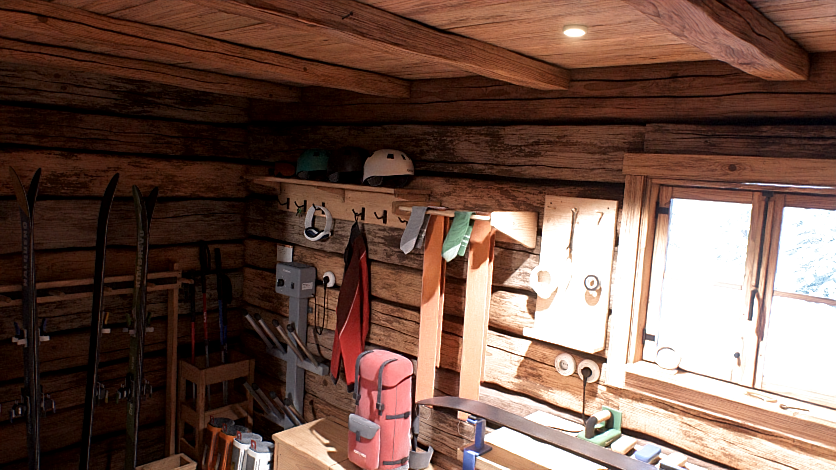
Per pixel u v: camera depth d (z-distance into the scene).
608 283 2.340
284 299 3.752
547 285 2.514
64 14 1.890
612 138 2.333
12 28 1.867
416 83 2.977
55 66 2.709
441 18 1.751
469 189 2.790
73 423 3.371
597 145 2.374
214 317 3.922
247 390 3.856
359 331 3.184
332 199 3.378
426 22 1.809
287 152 3.677
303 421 3.425
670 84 2.190
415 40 1.794
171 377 3.672
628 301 2.295
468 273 2.555
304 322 3.582
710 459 2.176
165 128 3.550
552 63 2.352
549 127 2.512
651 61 2.187
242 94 3.314
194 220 3.743
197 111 3.682
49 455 3.306
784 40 1.682
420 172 3.098
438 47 1.872
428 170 2.980
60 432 3.329
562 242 2.462
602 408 2.341
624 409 2.346
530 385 2.617
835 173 1.858
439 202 2.890
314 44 2.260
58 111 3.144
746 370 2.107
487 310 2.540
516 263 2.639
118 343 3.501
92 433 3.461
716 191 2.160
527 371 2.623
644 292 2.307
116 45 2.064
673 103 2.185
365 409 2.829
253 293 3.970
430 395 2.720
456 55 1.936
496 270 2.706
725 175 2.060
